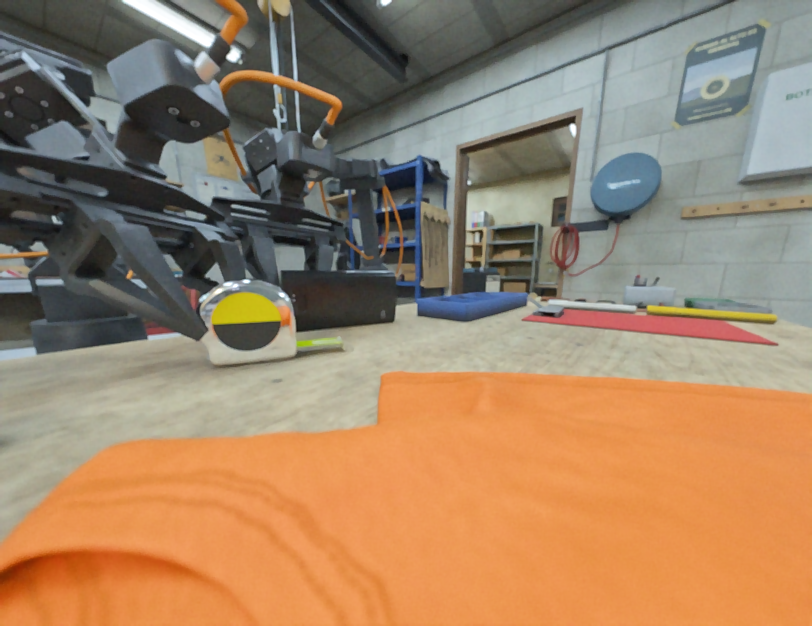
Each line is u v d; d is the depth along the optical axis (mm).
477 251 5793
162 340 281
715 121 1572
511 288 5145
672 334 321
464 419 91
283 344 216
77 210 155
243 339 203
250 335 205
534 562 53
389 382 170
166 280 173
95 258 168
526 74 2089
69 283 165
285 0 1507
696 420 130
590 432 85
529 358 231
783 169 1370
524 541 57
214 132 207
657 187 1629
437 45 2171
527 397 151
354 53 2257
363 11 1894
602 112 1860
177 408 142
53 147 190
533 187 4980
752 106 1487
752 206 1518
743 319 416
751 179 1507
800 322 1503
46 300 424
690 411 138
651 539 51
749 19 1450
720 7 1500
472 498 69
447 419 92
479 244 5413
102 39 2141
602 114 1862
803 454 79
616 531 54
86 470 78
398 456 80
